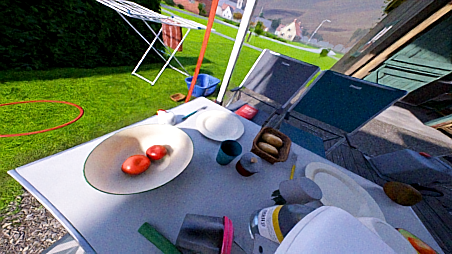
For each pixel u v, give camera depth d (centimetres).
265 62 113.5
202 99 78.4
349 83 94.8
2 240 68.6
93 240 27.9
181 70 270.2
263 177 46.9
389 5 450.9
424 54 281.1
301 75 104.1
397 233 15.6
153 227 30.7
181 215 33.2
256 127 69.6
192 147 39.3
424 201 150.5
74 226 28.8
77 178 34.6
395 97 89.3
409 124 335.5
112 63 206.5
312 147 108.5
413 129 313.7
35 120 113.7
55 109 125.6
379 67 304.1
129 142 40.7
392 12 427.0
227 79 73.2
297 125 210.8
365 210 46.8
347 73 356.8
